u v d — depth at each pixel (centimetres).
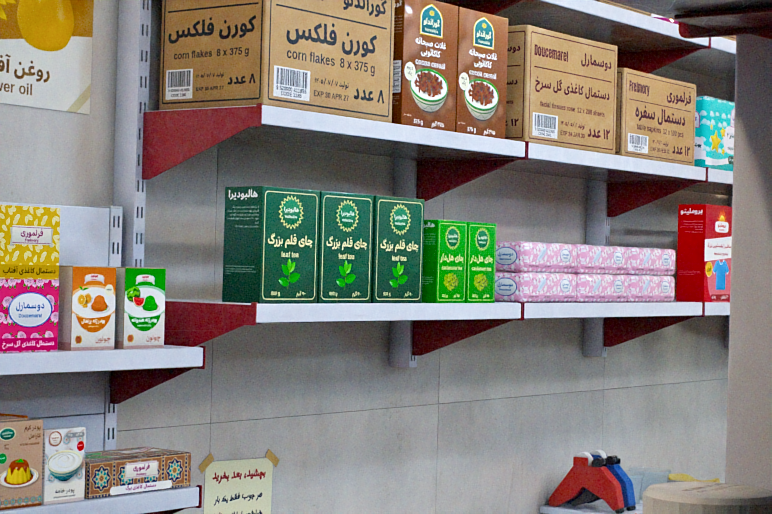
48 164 304.5
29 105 300.3
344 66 319.8
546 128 378.6
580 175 429.4
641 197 450.7
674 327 503.4
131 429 322.5
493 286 361.8
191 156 307.3
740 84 58.7
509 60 375.0
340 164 372.9
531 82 373.4
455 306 347.1
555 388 448.6
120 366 279.0
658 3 53.0
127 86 315.7
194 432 336.7
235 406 346.4
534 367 439.8
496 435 425.8
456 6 348.5
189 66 312.0
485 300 359.4
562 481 441.3
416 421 397.8
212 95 308.4
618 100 405.8
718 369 528.1
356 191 377.7
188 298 334.6
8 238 261.8
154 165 313.2
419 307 336.9
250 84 302.9
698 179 435.8
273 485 356.5
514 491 433.1
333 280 317.4
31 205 294.0
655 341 493.7
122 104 316.4
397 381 391.4
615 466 441.4
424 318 338.4
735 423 58.6
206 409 339.3
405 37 334.5
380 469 386.7
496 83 361.2
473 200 415.5
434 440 403.9
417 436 398.2
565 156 381.5
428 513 402.4
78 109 309.8
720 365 529.2
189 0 312.5
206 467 339.4
